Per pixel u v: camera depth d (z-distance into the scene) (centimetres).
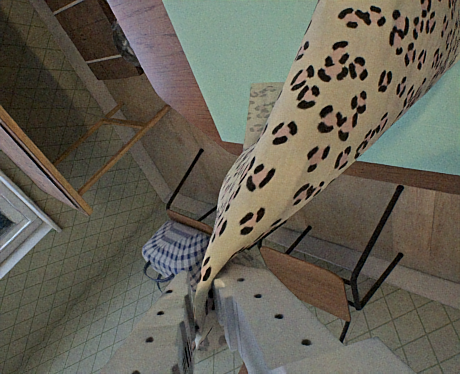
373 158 33.4
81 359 202.5
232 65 35.9
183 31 36.7
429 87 17.1
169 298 9.3
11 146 148.6
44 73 190.8
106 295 230.5
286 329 7.3
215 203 246.1
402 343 144.4
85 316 224.8
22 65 181.9
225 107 41.6
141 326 8.3
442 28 13.8
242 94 38.1
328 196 162.3
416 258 155.9
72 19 174.0
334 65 10.8
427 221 135.9
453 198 120.8
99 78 202.3
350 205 157.2
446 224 131.1
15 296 205.1
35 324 218.4
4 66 175.9
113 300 224.9
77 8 164.6
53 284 221.7
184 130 199.2
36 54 185.8
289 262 134.8
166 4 35.4
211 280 9.7
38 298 216.2
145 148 251.3
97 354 200.5
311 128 10.4
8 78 178.4
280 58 31.6
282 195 10.2
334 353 5.3
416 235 145.3
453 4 14.5
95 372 192.7
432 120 27.1
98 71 196.7
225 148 48.8
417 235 144.9
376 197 143.5
